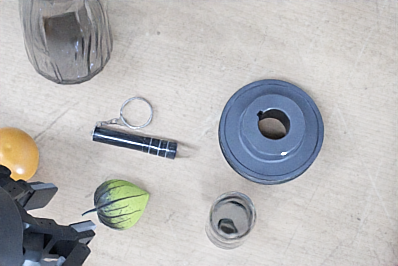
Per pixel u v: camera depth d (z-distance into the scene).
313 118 1.041
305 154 1.032
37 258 0.815
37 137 1.042
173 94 1.059
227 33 1.076
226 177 1.043
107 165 1.040
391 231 1.038
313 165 1.049
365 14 1.088
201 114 1.056
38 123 1.046
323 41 1.079
